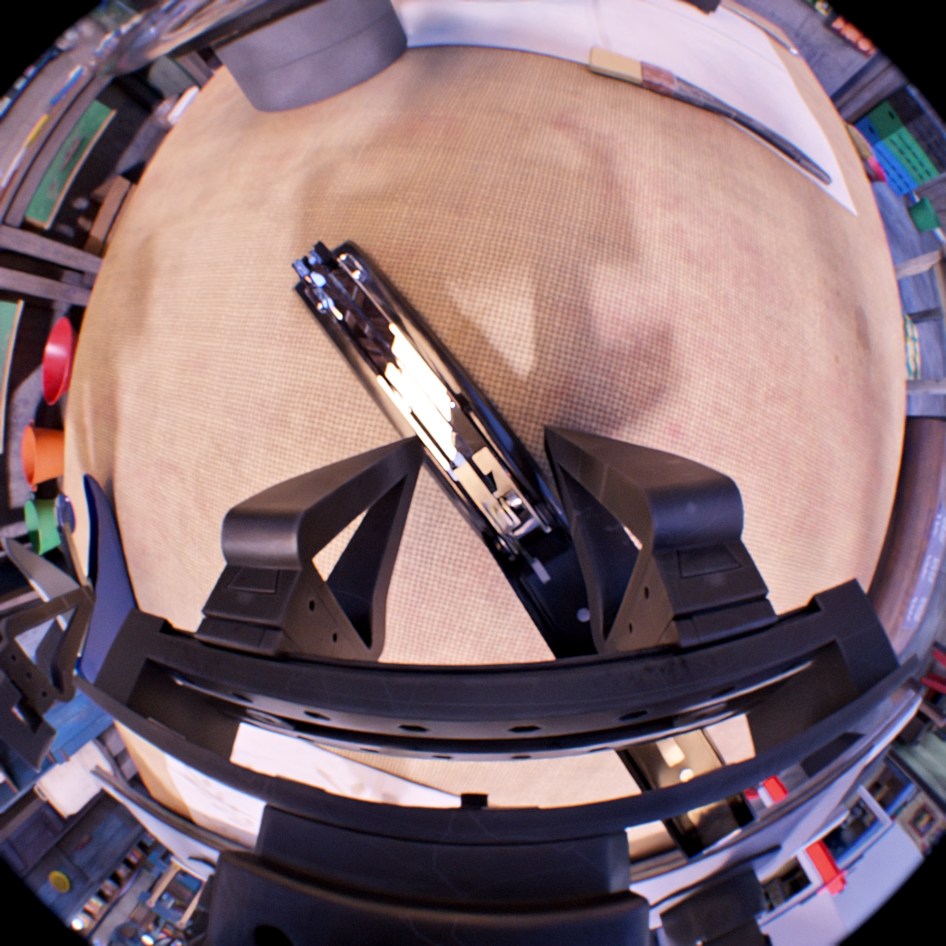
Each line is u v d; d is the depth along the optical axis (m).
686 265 0.128
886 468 0.125
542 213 0.131
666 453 0.072
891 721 0.128
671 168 0.121
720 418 0.135
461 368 0.134
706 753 0.072
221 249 0.143
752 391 0.133
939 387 0.342
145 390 0.155
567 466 0.101
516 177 0.129
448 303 0.139
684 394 0.136
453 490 0.118
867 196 0.092
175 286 0.147
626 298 0.133
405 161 0.131
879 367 0.118
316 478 0.081
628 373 0.137
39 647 0.090
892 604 0.495
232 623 0.051
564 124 0.122
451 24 0.108
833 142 0.086
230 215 0.140
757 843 0.130
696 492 0.052
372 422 0.148
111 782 0.235
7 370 0.410
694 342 0.133
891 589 0.517
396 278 0.139
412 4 0.103
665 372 0.135
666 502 0.052
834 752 0.814
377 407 0.147
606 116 0.119
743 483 0.138
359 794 0.175
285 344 0.146
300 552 0.059
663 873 0.139
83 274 0.794
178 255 0.145
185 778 0.202
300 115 0.128
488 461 0.114
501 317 0.138
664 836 0.171
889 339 0.113
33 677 0.060
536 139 0.125
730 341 0.131
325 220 0.137
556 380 0.140
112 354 0.154
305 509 0.061
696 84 0.102
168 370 0.152
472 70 0.119
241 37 0.053
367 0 0.059
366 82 0.123
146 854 1.307
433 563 0.152
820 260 0.116
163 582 0.167
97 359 0.156
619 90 0.113
